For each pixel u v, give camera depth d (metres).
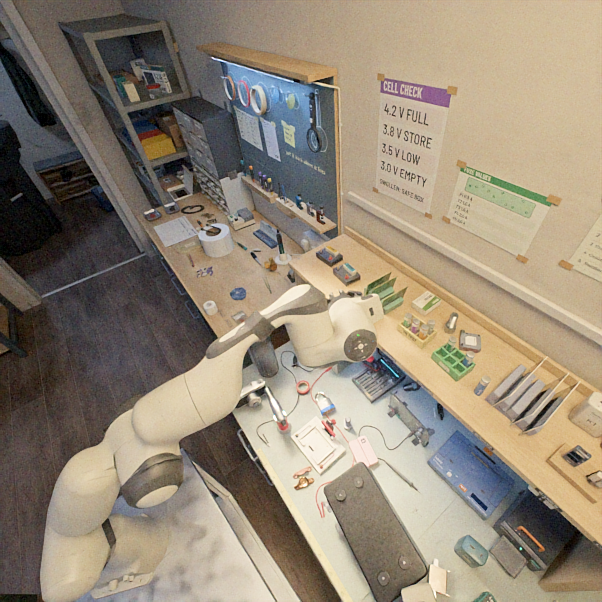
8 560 1.577
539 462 0.639
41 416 2.090
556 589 0.762
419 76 0.709
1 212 3.033
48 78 2.088
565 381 0.745
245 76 1.266
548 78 0.531
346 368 1.293
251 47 1.169
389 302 0.916
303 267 1.093
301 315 0.621
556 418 0.695
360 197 1.074
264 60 1.013
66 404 2.137
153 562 0.923
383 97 0.811
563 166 0.573
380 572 0.753
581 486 0.592
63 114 2.271
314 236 1.455
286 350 1.372
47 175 4.074
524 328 0.807
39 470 1.858
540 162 0.600
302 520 0.952
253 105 1.258
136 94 1.759
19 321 2.695
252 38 1.138
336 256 1.085
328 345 0.637
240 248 1.689
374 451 1.070
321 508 0.970
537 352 0.775
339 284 1.025
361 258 1.105
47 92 2.218
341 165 1.081
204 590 0.896
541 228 0.656
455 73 0.645
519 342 0.799
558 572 0.778
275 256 1.624
